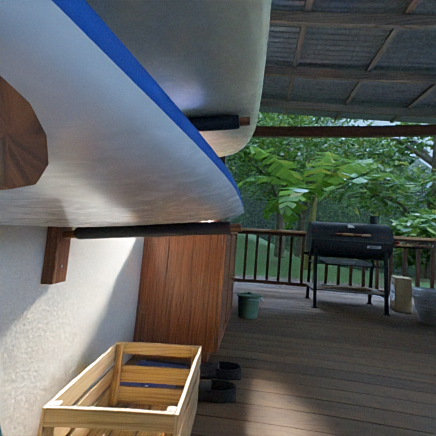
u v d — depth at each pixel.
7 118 0.081
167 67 0.742
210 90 0.859
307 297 3.905
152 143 0.228
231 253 2.299
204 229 1.012
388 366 2.009
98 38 0.137
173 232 1.024
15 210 0.439
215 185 0.424
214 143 1.391
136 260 1.812
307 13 2.715
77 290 1.258
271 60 3.500
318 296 4.086
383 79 3.416
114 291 1.574
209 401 1.450
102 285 1.449
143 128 0.205
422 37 2.949
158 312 1.867
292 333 2.482
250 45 0.696
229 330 2.451
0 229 0.882
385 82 3.451
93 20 0.135
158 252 1.883
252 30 0.652
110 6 0.566
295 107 4.299
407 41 2.990
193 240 1.864
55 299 1.134
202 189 0.421
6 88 0.082
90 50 0.135
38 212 0.472
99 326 1.464
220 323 1.941
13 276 0.940
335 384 1.708
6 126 0.080
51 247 1.049
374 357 2.134
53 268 1.045
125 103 0.175
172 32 0.630
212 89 0.854
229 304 2.485
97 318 1.437
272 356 2.002
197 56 0.707
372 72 3.430
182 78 0.791
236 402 1.468
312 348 2.194
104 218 0.617
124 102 0.174
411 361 2.130
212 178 0.386
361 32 2.942
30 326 1.032
